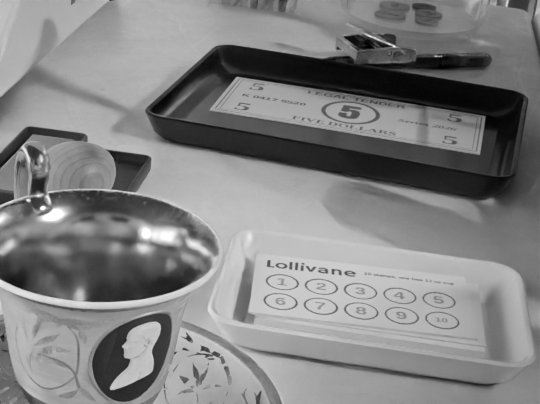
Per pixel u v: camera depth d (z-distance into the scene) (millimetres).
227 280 465
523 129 624
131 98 693
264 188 580
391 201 572
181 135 619
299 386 421
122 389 335
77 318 316
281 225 543
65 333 322
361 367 434
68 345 325
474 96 689
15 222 359
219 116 660
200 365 398
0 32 630
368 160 582
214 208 557
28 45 665
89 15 781
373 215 556
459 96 692
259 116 660
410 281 472
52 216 367
